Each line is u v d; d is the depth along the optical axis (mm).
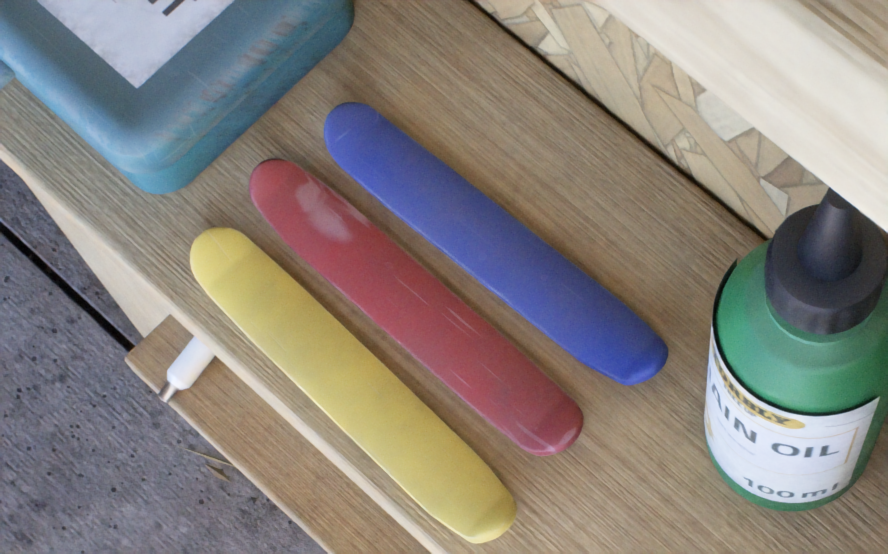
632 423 444
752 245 458
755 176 435
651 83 439
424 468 438
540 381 443
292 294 454
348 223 459
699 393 446
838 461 396
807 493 416
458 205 460
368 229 458
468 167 467
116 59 447
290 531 1271
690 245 458
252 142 472
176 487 1284
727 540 434
